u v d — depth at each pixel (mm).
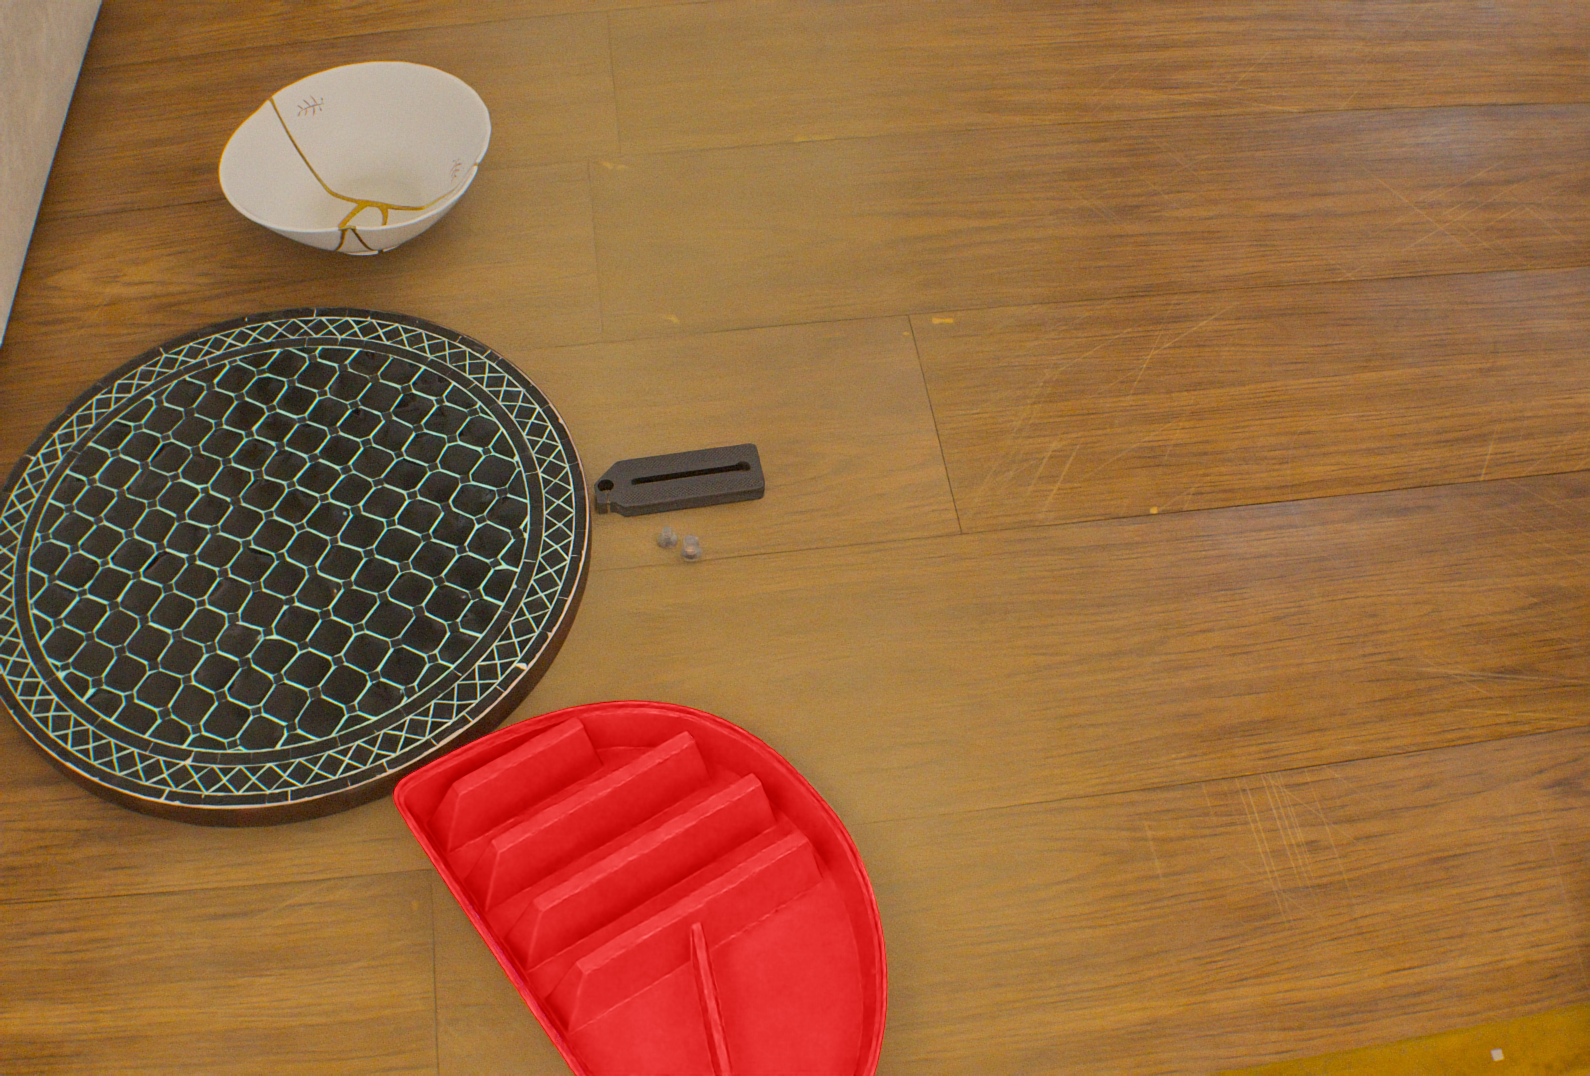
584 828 968
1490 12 1507
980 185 1341
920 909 971
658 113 1391
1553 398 1214
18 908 959
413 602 1069
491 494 1121
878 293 1267
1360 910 969
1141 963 951
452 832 973
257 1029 919
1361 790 1018
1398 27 1486
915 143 1370
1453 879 980
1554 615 1096
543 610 1067
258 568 1084
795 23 1467
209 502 1116
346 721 1016
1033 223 1315
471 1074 908
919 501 1149
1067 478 1162
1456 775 1023
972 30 1464
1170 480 1162
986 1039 924
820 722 1046
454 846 978
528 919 927
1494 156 1379
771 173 1346
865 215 1318
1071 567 1117
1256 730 1043
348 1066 908
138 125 1389
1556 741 1038
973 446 1178
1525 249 1311
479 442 1148
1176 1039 923
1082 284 1275
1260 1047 919
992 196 1333
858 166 1352
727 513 1142
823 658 1074
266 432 1153
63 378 1213
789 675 1066
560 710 1005
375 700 1025
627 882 945
